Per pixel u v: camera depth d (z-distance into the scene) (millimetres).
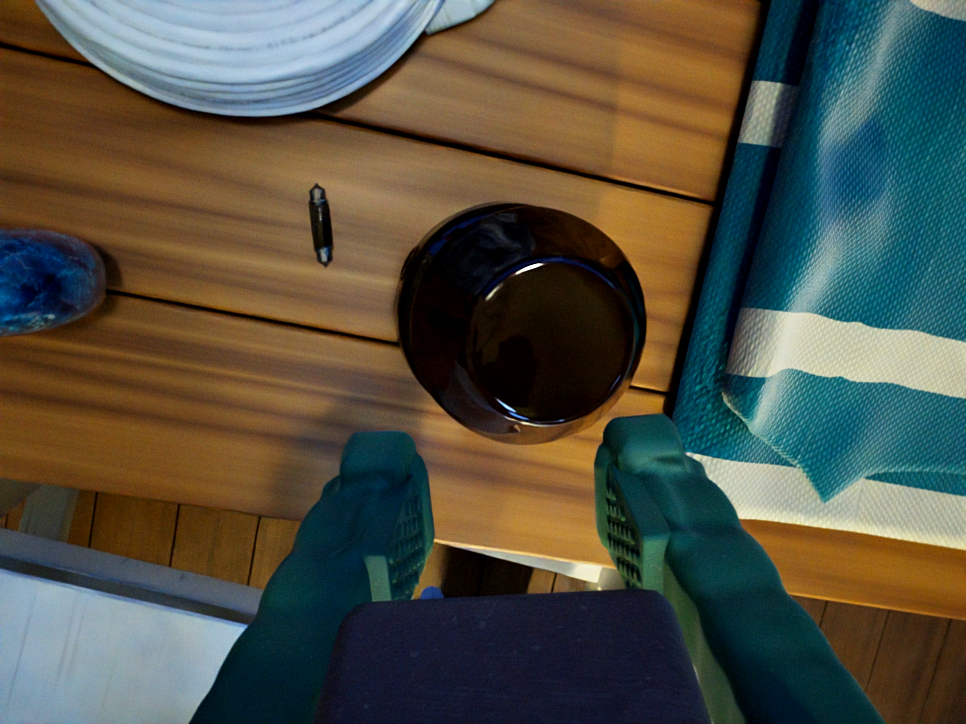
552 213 271
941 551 399
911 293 353
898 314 354
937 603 404
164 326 336
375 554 147
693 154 351
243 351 342
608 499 175
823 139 311
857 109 325
